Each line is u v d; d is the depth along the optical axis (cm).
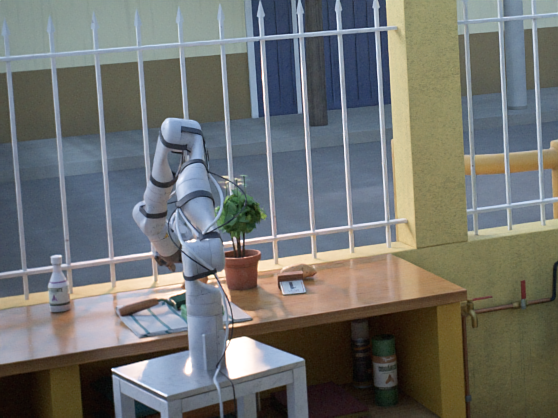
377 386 433.8
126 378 356.3
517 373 494.7
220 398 343.6
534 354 496.8
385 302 407.4
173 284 444.7
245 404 383.4
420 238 476.4
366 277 439.0
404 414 425.2
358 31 469.2
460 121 479.2
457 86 477.8
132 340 381.7
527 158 547.0
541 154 500.3
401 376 447.8
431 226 477.6
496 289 489.2
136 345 379.6
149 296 429.9
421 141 474.0
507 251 489.8
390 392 433.3
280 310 404.7
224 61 453.1
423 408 429.7
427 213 476.7
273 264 464.2
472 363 487.5
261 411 428.9
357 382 452.9
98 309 417.4
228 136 455.3
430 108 474.5
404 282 429.9
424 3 471.0
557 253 497.6
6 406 417.0
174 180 394.5
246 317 396.6
